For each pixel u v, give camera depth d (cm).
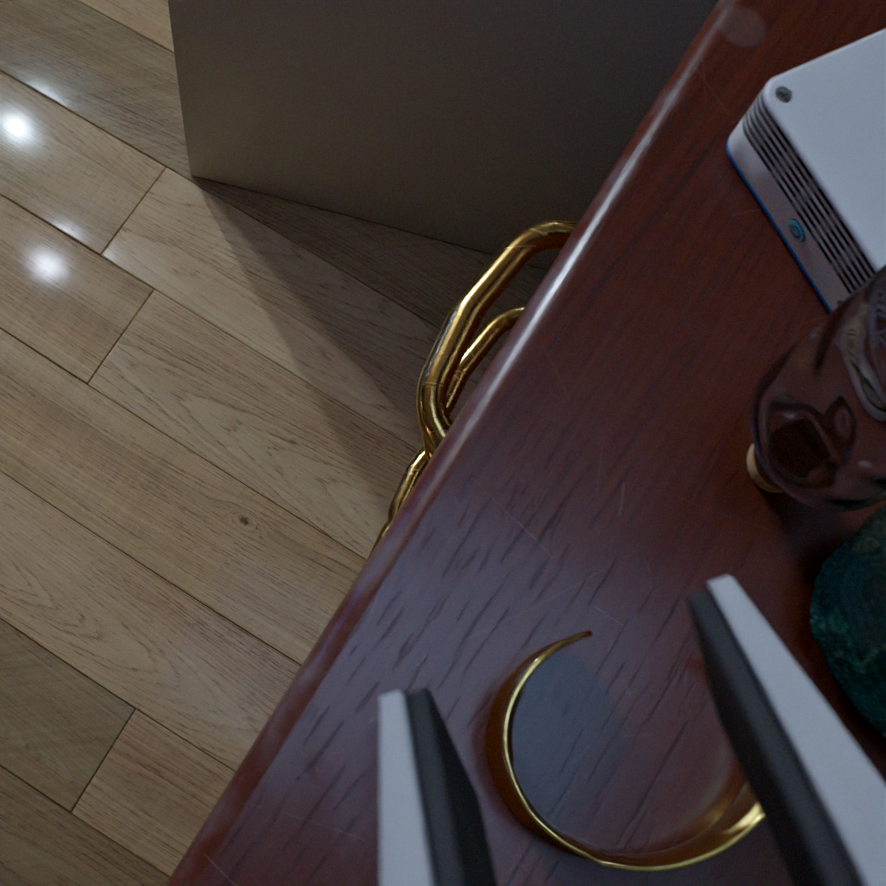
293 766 28.3
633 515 30.7
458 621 29.6
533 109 107.0
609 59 96.8
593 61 97.6
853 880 6.9
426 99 109.7
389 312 135.5
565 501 30.5
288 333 133.6
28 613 123.4
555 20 93.5
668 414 31.4
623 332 31.8
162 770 121.5
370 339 134.6
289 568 127.8
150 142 136.9
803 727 7.9
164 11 141.1
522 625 29.7
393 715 9.5
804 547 31.0
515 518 30.3
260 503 129.0
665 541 30.6
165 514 127.5
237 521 128.3
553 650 27.3
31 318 130.5
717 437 31.4
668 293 32.2
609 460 30.9
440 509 30.1
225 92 116.4
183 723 122.9
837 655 29.0
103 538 126.2
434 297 136.6
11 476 126.4
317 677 28.9
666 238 32.5
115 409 129.4
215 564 127.0
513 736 29.1
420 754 9.1
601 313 31.8
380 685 29.0
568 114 106.4
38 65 137.6
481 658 29.4
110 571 125.5
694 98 33.7
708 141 33.4
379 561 29.8
